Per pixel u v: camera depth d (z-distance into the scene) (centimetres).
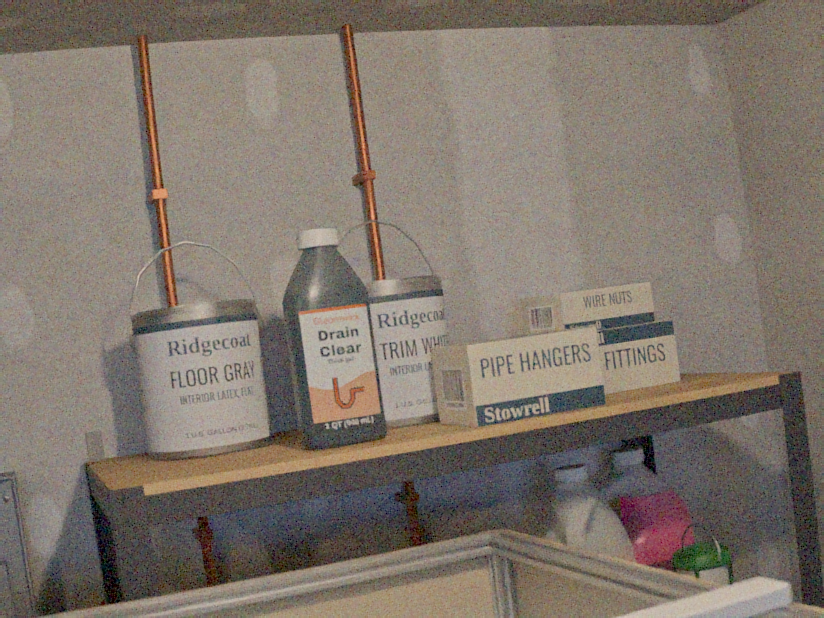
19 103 161.5
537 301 162.9
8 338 159.0
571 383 140.9
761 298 202.3
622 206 194.4
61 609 158.7
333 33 178.4
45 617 104.4
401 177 181.0
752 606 75.1
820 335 187.9
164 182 168.2
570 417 137.4
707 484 196.6
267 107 174.3
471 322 183.4
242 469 123.5
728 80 203.2
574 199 191.3
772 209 196.2
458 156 184.6
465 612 120.0
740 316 201.3
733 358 200.1
